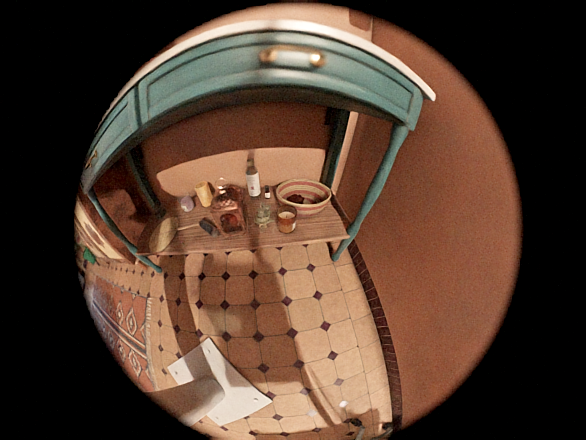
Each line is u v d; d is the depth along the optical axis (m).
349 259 0.709
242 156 0.535
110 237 0.185
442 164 0.177
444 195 0.195
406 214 0.341
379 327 0.440
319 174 0.699
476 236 0.107
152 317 0.318
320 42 0.052
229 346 0.373
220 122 0.381
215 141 0.439
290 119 0.446
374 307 0.498
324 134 0.522
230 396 0.193
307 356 0.388
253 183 0.531
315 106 0.410
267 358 0.368
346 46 0.053
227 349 0.363
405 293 0.336
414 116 0.140
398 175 0.346
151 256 0.545
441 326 0.157
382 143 0.374
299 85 0.119
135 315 0.253
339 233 0.512
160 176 0.438
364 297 0.569
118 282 0.296
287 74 0.098
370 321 0.487
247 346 0.390
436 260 0.231
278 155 0.573
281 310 0.516
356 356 0.378
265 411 0.172
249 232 0.478
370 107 0.154
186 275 0.540
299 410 0.192
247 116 0.397
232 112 0.364
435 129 0.154
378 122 0.352
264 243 0.454
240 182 0.640
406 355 0.239
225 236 0.441
